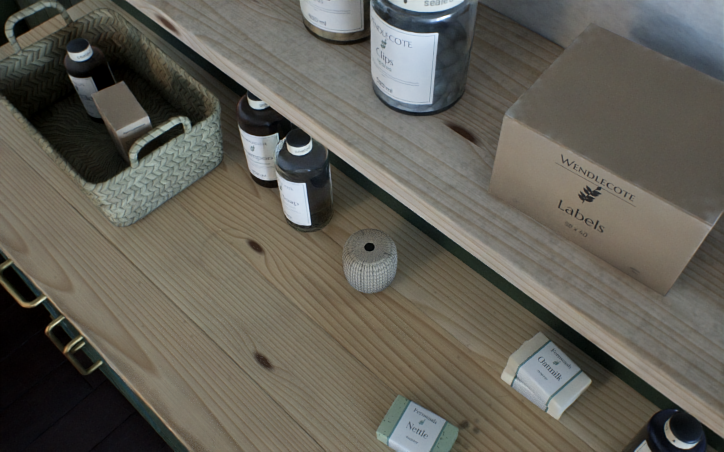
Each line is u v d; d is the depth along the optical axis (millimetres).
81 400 1878
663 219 460
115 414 1854
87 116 1178
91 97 1116
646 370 490
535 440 876
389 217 1065
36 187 1107
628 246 499
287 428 889
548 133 480
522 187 532
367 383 920
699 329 496
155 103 1192
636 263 505
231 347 951
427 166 580
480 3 693
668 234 466
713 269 523
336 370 930
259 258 1028
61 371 1924
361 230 968
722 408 465
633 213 474
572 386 858
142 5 715
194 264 1024
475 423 889
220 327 968
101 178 1105
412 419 865
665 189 452
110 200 993
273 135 1001
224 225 1062
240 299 991
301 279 1008
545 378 863
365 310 979
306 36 670
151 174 1017
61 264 1028
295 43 665
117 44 1197
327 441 879
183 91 1109
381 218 1064
